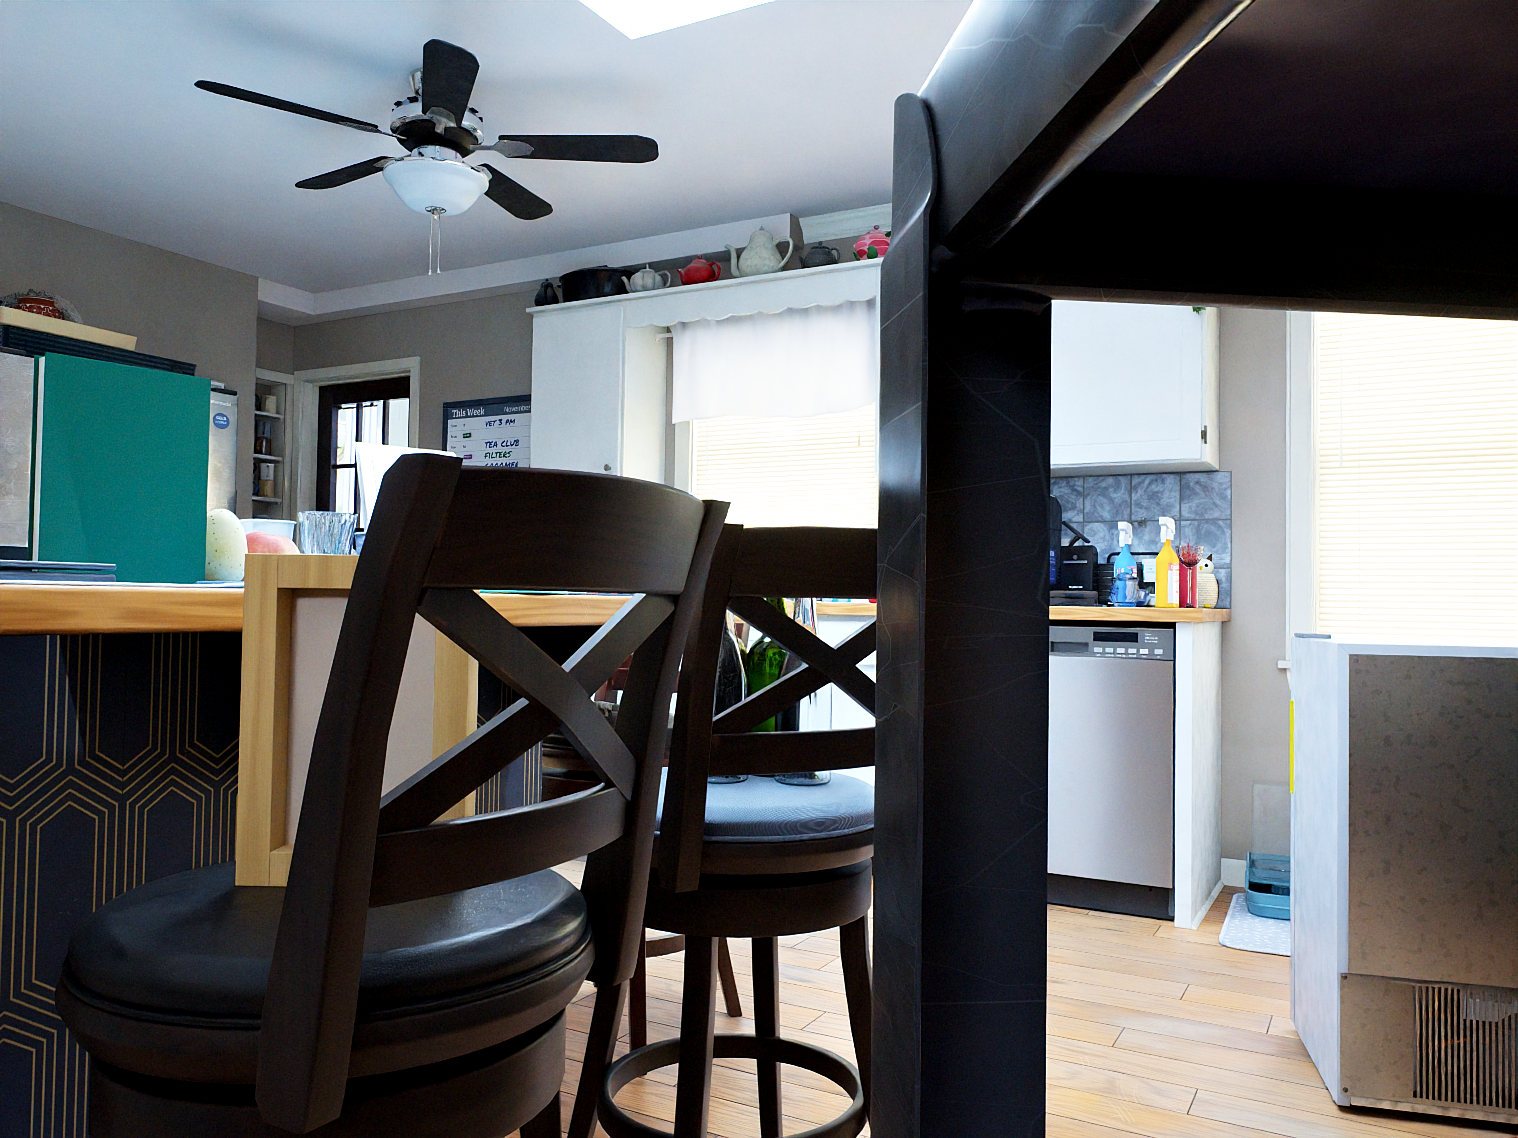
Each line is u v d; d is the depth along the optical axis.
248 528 1.810
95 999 0.831
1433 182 0.351
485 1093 0.888
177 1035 0.796
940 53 3.228
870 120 3.684
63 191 4.454
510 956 0.887
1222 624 3.859
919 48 3.201
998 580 0.343
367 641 0.741
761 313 4.634
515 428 5.376
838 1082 1.711
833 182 4.232
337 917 0.754
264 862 1.002
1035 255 0.342
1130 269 0.346
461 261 5.301
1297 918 2.458
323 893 0.753
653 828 1.074
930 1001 0.337
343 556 1.009
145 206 4.613
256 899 0.959
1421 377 3.614
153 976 0.815
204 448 1.366
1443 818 2.065
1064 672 3.478
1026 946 0.341
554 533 0.818
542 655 0.867
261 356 5.990
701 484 4.898
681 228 4.782
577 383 4.810
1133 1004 2.654
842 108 3.597
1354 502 3.694
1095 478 4.069
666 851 1.418
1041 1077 0.341
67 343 4.145
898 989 0.300
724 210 4.553
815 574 1.385
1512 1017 2.025
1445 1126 2.049
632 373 4.762
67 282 4.809
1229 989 2.769
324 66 3.366
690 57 3.275
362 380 5.991
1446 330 3.585
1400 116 0.304
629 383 4.743
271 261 5.348
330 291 5.845
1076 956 3.011
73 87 3.533
